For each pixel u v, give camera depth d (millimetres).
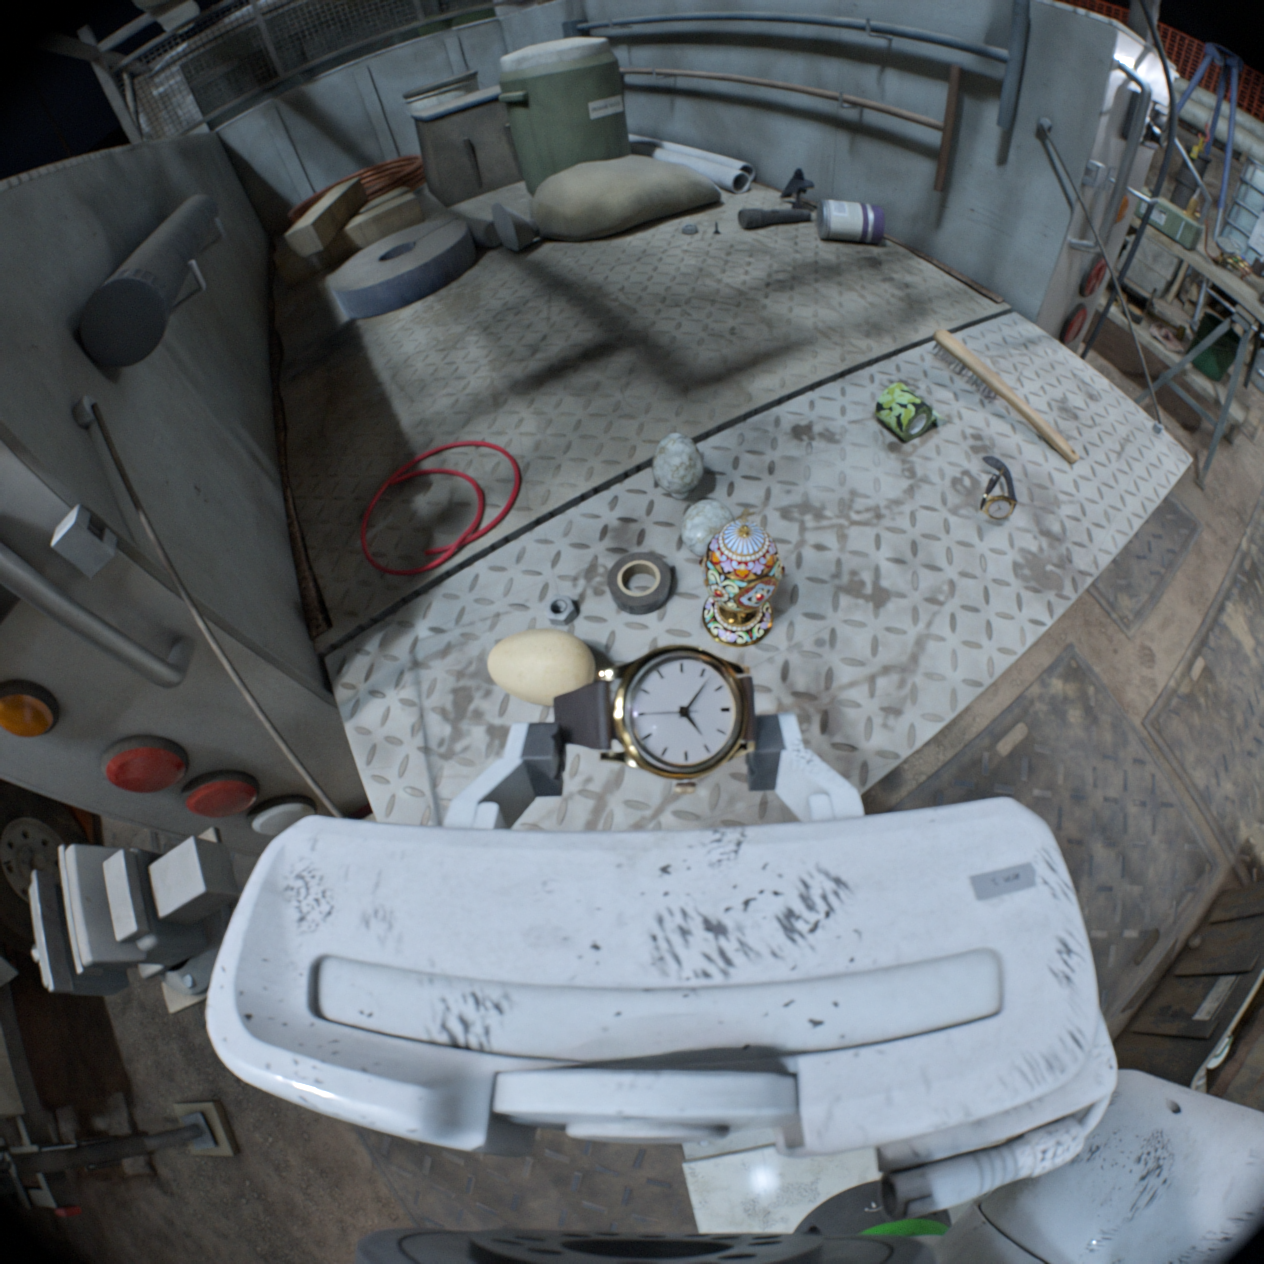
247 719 501
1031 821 107
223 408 575
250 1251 675
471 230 955
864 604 517
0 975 658
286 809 643
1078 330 805
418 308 908
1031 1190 154
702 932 99
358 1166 886
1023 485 563
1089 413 614
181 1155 827
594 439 657
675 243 907
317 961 94
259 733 528
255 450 651
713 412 658
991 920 90
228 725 488
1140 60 248
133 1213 638
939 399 639
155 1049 1009
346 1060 70
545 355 758
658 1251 65
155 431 371
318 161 1438
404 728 513
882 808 1213
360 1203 826
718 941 97
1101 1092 61
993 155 557
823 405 647
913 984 85
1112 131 377
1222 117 1272
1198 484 1510
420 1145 923
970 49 401
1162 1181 95
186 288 542
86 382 263
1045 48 322
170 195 529
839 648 500
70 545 237
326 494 685
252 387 743
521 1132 88
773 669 499
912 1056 72
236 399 641
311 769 638
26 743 308
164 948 320
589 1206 834
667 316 774
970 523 546
